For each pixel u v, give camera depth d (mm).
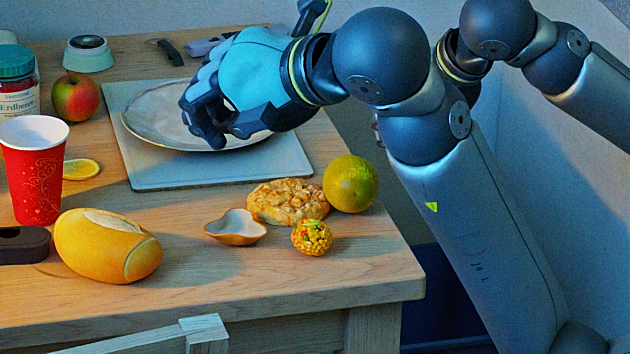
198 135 1589
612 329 2443
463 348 2601
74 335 1908
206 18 2587
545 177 2622
